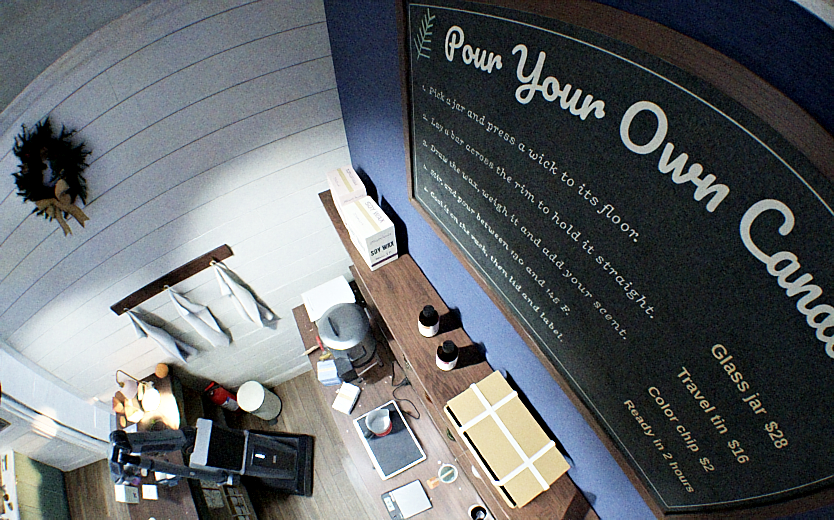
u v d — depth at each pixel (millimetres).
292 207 1405
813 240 105
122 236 956
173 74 714
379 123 868
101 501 1444
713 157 172
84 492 1424
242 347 1898
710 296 218
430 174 679
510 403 713
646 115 214
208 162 1021
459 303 905
